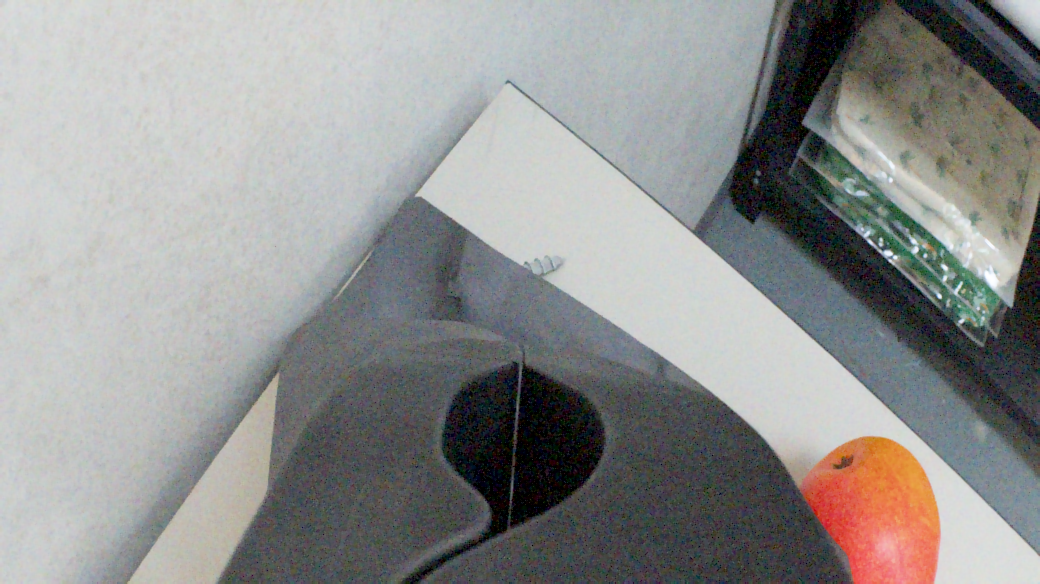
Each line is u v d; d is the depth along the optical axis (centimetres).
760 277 129.0
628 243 38.7
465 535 7.1
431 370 10.9
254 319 36.4
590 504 7.8
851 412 34.8
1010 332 110.2
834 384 35.4
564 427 11.4
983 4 80.3
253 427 35.2
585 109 60.7
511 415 12.6
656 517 7.7
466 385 10.6
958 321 111.4
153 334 30.3
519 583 6.5
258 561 6.2
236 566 6.0
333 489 7.4
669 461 8.8
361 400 9.3
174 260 29.6
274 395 35.8
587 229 39.1
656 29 66.0
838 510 26.3
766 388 35.5
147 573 32.2
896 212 110.2
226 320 34.5
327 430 8.5
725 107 103.5
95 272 25.8
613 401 10.5
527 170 40.6
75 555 30.8
